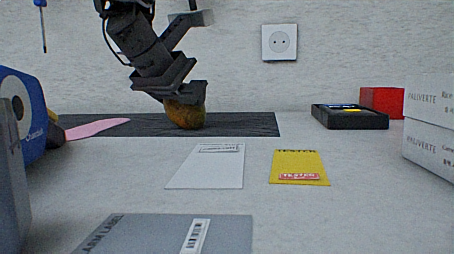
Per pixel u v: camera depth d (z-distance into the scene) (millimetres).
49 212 214
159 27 748
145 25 413
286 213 203
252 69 742
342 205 213
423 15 677
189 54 752
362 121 486
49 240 176
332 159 327
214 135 468
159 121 620
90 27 767
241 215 200
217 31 734
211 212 208
